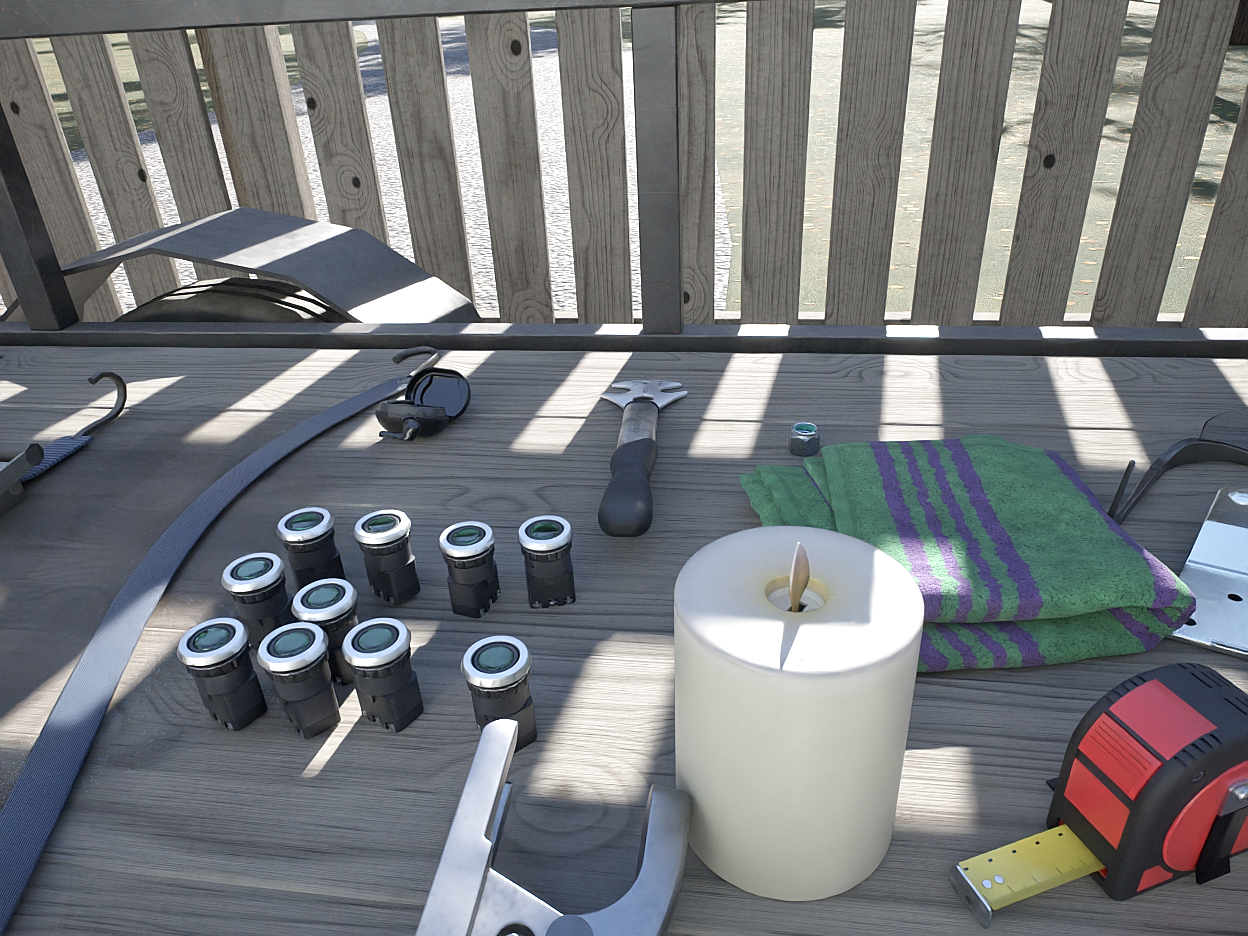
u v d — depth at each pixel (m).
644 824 0.306
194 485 0.586
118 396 0.694
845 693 0.256
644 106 0.680
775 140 1.200
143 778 0.364
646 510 0.476
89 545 0.532
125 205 1.383
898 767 0.294
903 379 0.687
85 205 1.405
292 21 0.683
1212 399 0.631
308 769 0.365
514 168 1.269
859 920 0.295
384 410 0.619
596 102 1.208
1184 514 0.505
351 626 0.402
